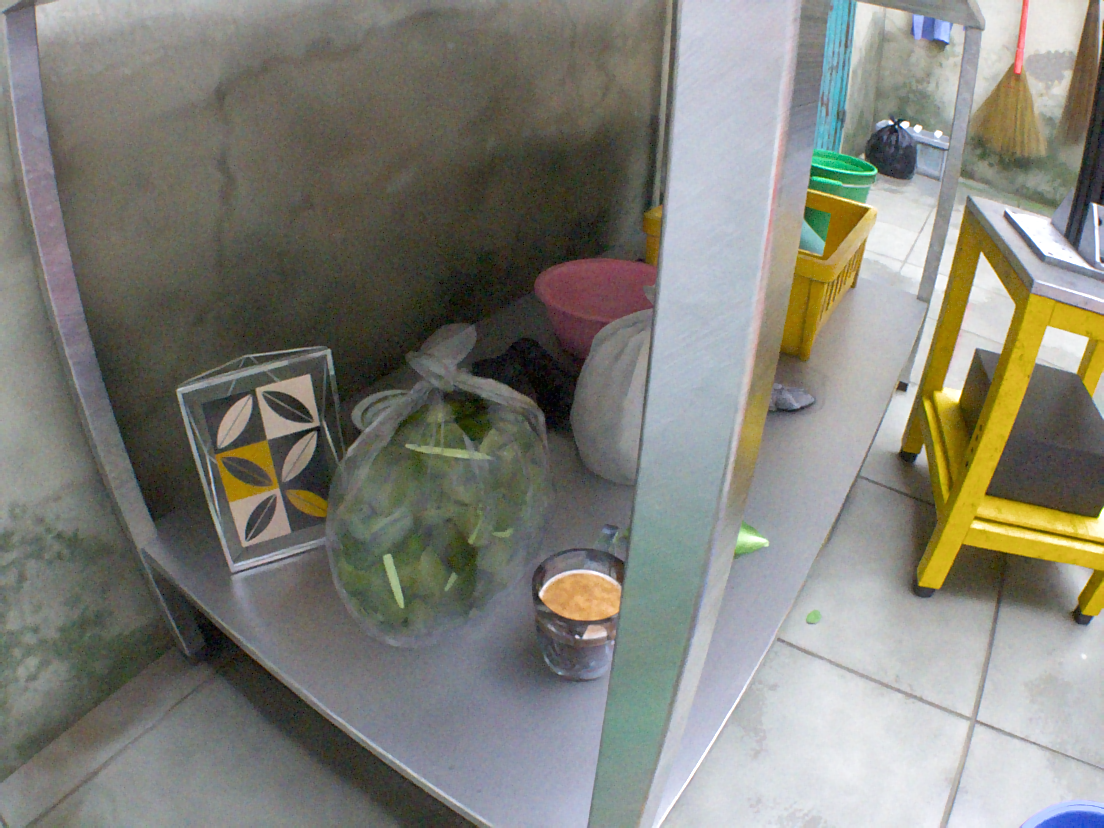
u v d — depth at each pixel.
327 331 0.872
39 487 0.584
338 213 0.815
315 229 0.795
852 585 0.927
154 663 0.772
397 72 0.800
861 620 0.874
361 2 0.707
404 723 0.528
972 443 0.783
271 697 0.755
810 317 0.980
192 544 0.676
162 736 0.689
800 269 0.944
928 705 0.755
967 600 0.894
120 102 0.525
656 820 0.464
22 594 0.588
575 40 1.069
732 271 0.170
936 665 0.805
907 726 0.733
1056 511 0.821
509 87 0.985
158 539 0.678
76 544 0.639
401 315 0.979
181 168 0.613
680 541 0.222
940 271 1.974
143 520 0.660
